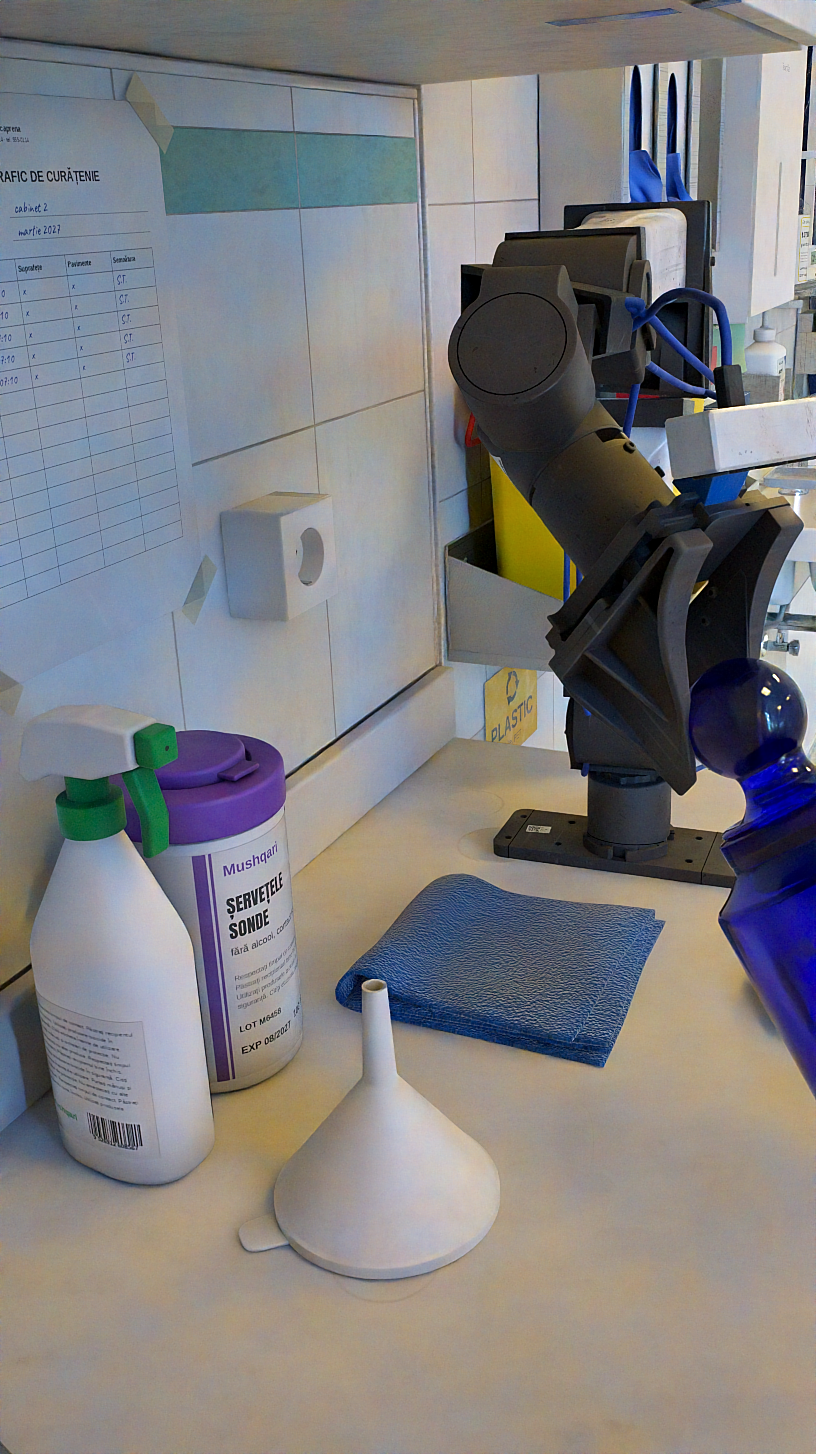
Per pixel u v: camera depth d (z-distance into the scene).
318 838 1.052
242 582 0.914
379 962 0.855
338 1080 0.785
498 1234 0.662
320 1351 0.600
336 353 1.019
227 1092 0.780
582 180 1.321
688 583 0.588
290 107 0.922
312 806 1.037
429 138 1.116
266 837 0.741
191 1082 0.698
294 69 0.914
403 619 1.181
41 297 0.721
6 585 0.723
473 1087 0.773
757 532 0.622
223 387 0.890
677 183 1.461
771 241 1.756
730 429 0.551
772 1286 0.623
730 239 1.678
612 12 0.706
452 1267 0.643
